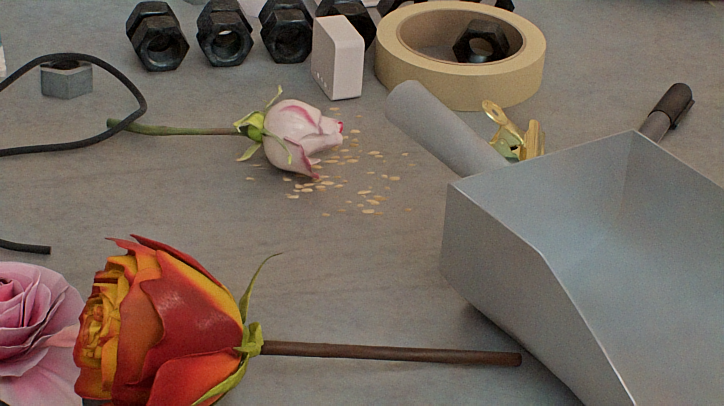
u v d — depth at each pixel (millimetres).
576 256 913
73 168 976
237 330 766
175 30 1069
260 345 767
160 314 734
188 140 1010
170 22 1073
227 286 885
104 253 905
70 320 797
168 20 1075
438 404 812
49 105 1037
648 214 896
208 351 756
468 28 1089
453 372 834
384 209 957
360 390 818
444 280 901
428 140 925
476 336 860
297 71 1092
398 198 968
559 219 891
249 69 1091
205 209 947
